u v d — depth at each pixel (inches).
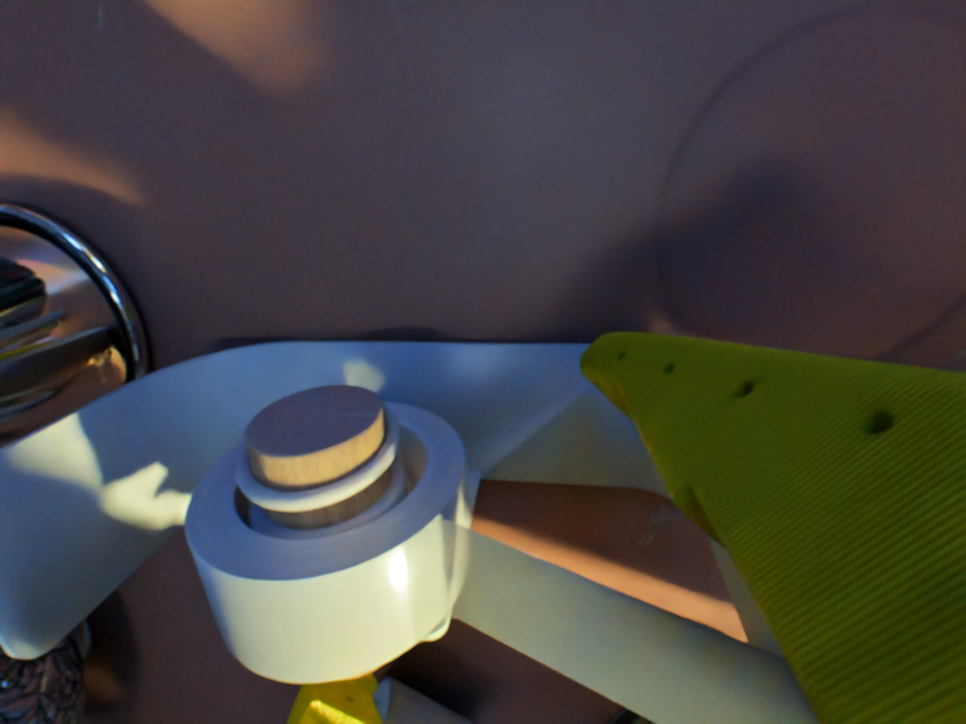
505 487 3.91
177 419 3.33
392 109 2.95
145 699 5.99
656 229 2.98
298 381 3.69
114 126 3.25
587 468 3.61
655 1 2.55
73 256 3.54
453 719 4.55
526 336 3.38
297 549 2.04
